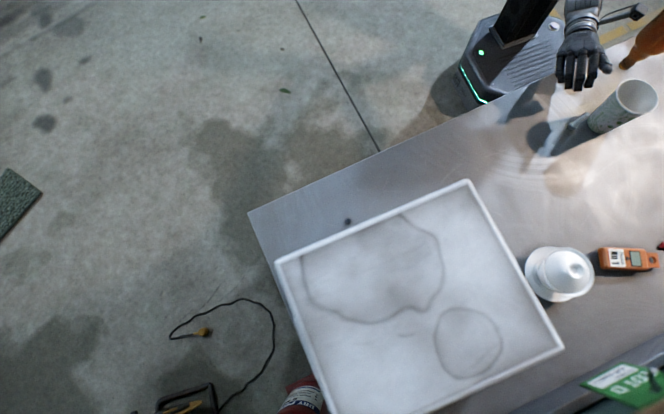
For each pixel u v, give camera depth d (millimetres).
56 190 1794
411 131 1776
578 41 742
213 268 1652
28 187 1784
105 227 1731
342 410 510
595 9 769
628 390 508
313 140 1791
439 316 536
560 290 645
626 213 748
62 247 1716
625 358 656
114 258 1689
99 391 1542
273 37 1961
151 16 2040
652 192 756
